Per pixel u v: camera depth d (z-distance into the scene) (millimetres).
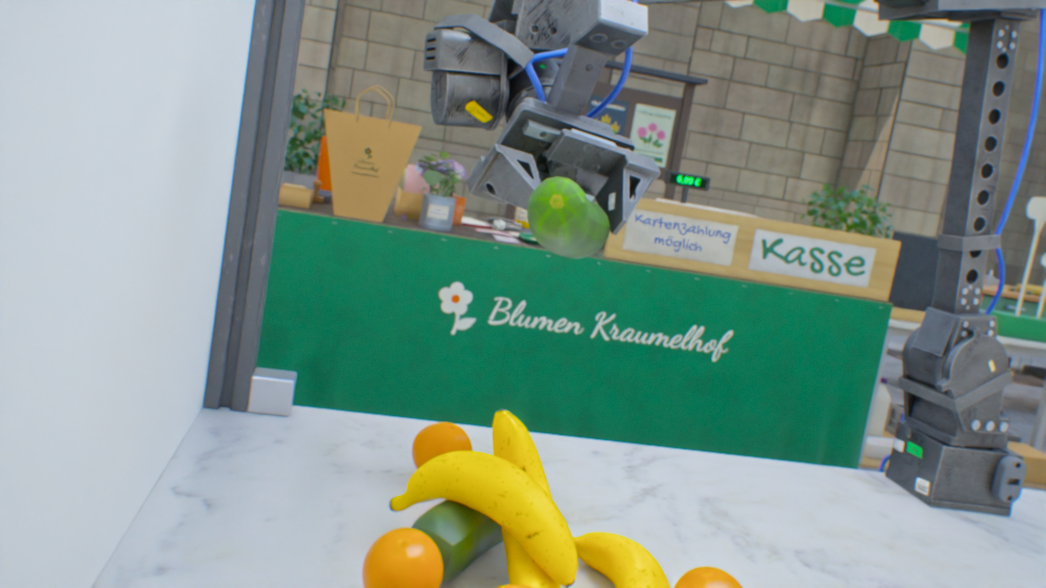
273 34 845
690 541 761
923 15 943
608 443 990
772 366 2997
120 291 500
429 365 2818
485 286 2809
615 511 799
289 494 717
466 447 780
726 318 2950
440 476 637
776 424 3025
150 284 572
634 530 764
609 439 2939
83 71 384
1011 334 3347
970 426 953
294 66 854
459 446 775
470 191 690
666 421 2965
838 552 794
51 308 388
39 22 329
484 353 2841
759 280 2967
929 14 934
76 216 403
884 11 912
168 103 547
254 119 845
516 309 2834
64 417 431
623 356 2914
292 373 917
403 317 2783
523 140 699
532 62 720
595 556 661
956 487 965
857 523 876
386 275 2756
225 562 595
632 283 2881
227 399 891
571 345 2881
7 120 313
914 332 995
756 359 2987
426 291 2782
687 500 857
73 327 424
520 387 2873
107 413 512
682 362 2949
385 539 559
